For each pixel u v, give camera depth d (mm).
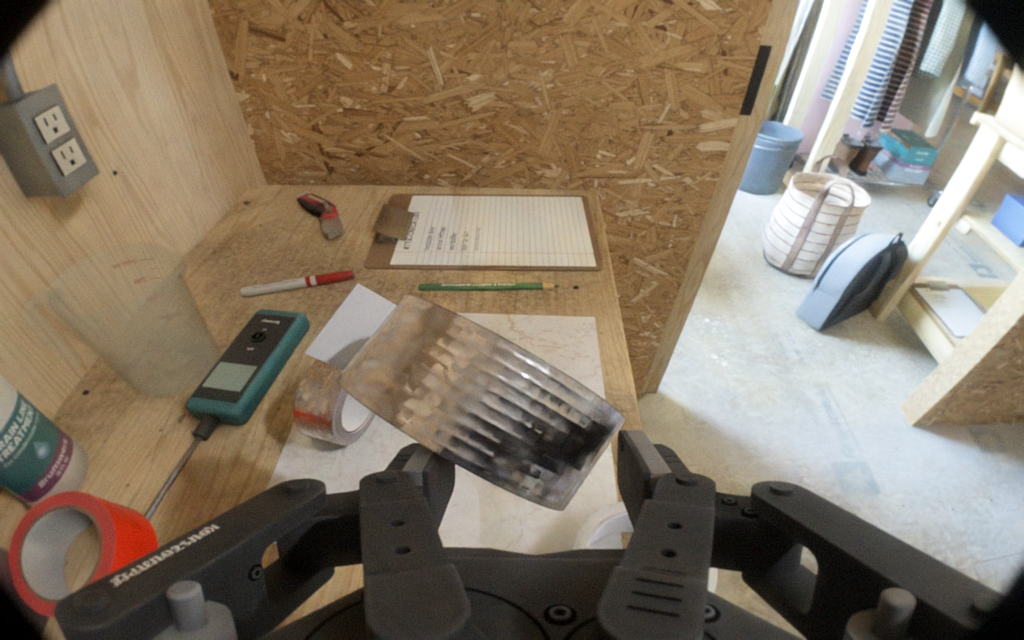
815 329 1818
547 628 63
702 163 853
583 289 638
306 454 449
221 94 746
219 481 426
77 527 361
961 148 3403
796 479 1344
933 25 1910
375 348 145
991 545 1147
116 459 438
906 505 1266
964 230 1452
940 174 2979
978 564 1111
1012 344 1163
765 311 1895
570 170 877
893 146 2517
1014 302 1105
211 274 661
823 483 1331
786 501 96
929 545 1171
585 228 745
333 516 103
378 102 797
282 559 103
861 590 71
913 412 1464
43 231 456
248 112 812
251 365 494
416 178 903
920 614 60
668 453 138
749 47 700
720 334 1795
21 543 314
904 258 1597
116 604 62
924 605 59
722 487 1331
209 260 686
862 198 1903
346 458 446
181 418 478
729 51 707
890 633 61
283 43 724
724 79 740
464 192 838
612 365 537
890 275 1649
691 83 749
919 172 2463
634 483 127
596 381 518
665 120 798
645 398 1568
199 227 726
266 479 430
